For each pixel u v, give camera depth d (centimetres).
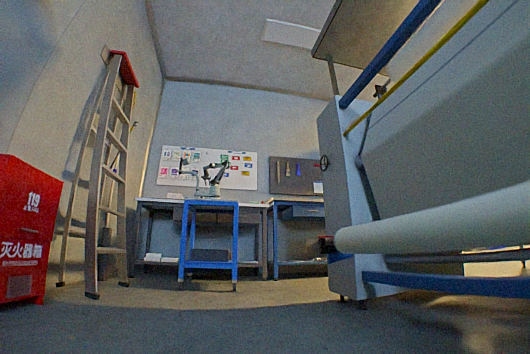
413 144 83.4
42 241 79.8
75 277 129.7
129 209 234.2
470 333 53.1
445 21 89.1
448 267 116.4
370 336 67.4
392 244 59.6
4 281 56.2
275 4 219.6
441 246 44.8
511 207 29.2
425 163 79.1
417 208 85.2
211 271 256.7
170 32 249.4
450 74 67.6
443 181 72.2
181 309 104.9
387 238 61.1
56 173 112.2
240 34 258.5
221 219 226.6
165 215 266.0
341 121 132.1
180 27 243.8
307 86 352.6
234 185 295.0
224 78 335.0
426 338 57.8
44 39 85.6
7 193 60.4
